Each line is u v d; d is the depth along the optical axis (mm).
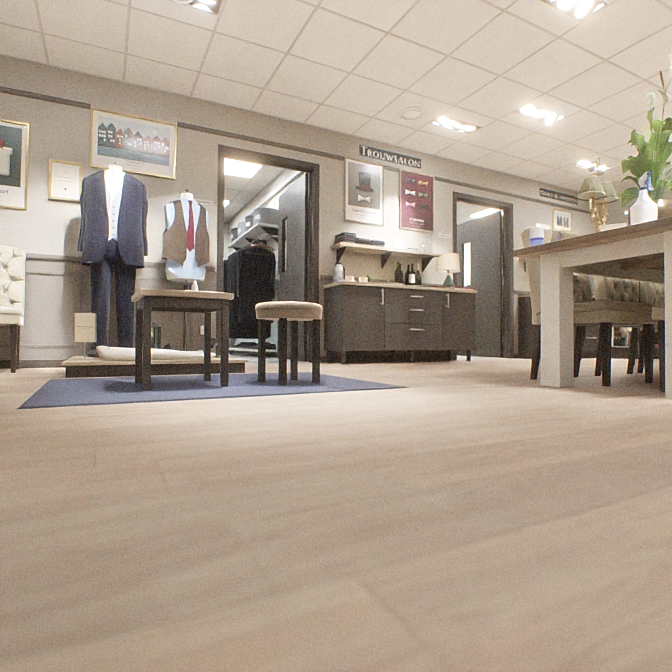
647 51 3595
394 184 5466
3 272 3515
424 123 4900
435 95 4330
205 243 4032
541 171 6255
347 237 4899
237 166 6157
